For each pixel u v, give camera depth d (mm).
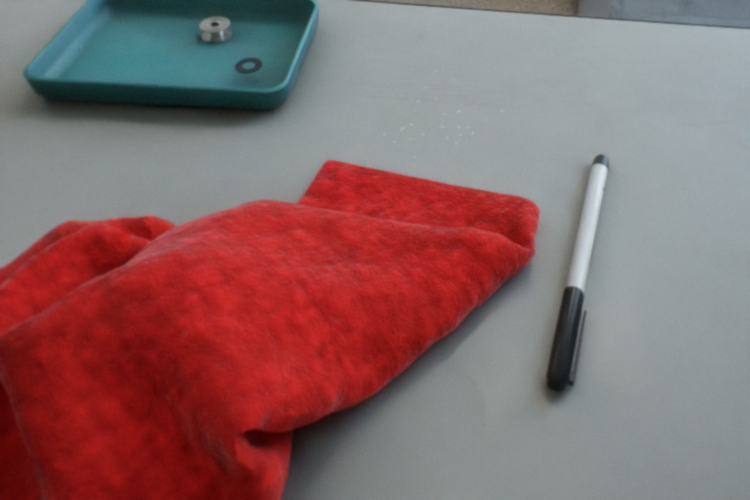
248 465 257
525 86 480
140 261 305
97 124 451
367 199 396
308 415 279
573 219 390
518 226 370
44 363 275
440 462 293
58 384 274
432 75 490
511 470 290
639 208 396
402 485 286
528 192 405
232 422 257
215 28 511
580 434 301
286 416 271
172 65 492
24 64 499
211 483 264
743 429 305
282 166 421
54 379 274
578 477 289
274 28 527
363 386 300
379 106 464
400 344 313
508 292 353
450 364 324
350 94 474
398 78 487
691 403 312
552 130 446
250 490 258
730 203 400
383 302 321
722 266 367
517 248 350
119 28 527
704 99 470
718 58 505
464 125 449
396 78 487
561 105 465
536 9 2158
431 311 324
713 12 1748
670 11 1752
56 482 259
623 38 524
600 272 363
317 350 298
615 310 346
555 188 407
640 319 343
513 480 288
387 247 350
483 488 285
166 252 312
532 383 318
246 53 503
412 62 502
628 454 296
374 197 397
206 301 294
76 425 269
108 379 279
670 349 331
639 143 437
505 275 347
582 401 312
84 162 425
